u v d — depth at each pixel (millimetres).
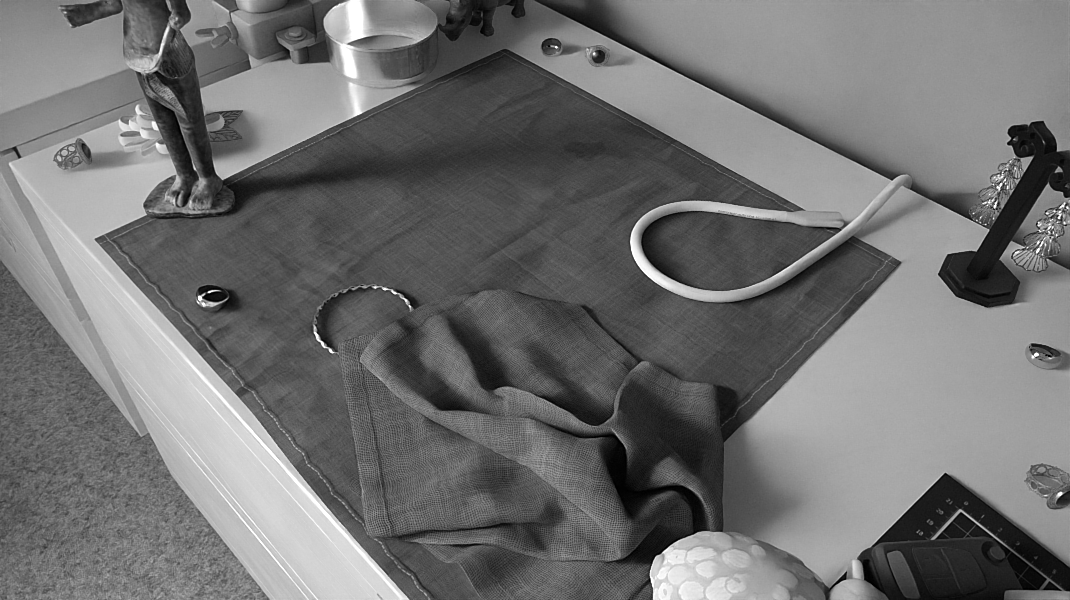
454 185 617
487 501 410
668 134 680
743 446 465
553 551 402
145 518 1027
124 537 1008
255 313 517
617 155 654
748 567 321
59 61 715
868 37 657
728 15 741
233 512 696
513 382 482
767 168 653
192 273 539
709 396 475
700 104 714
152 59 502
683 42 792
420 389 465
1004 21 580
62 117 693
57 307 908
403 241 571
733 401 485
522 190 617
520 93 711
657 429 460
